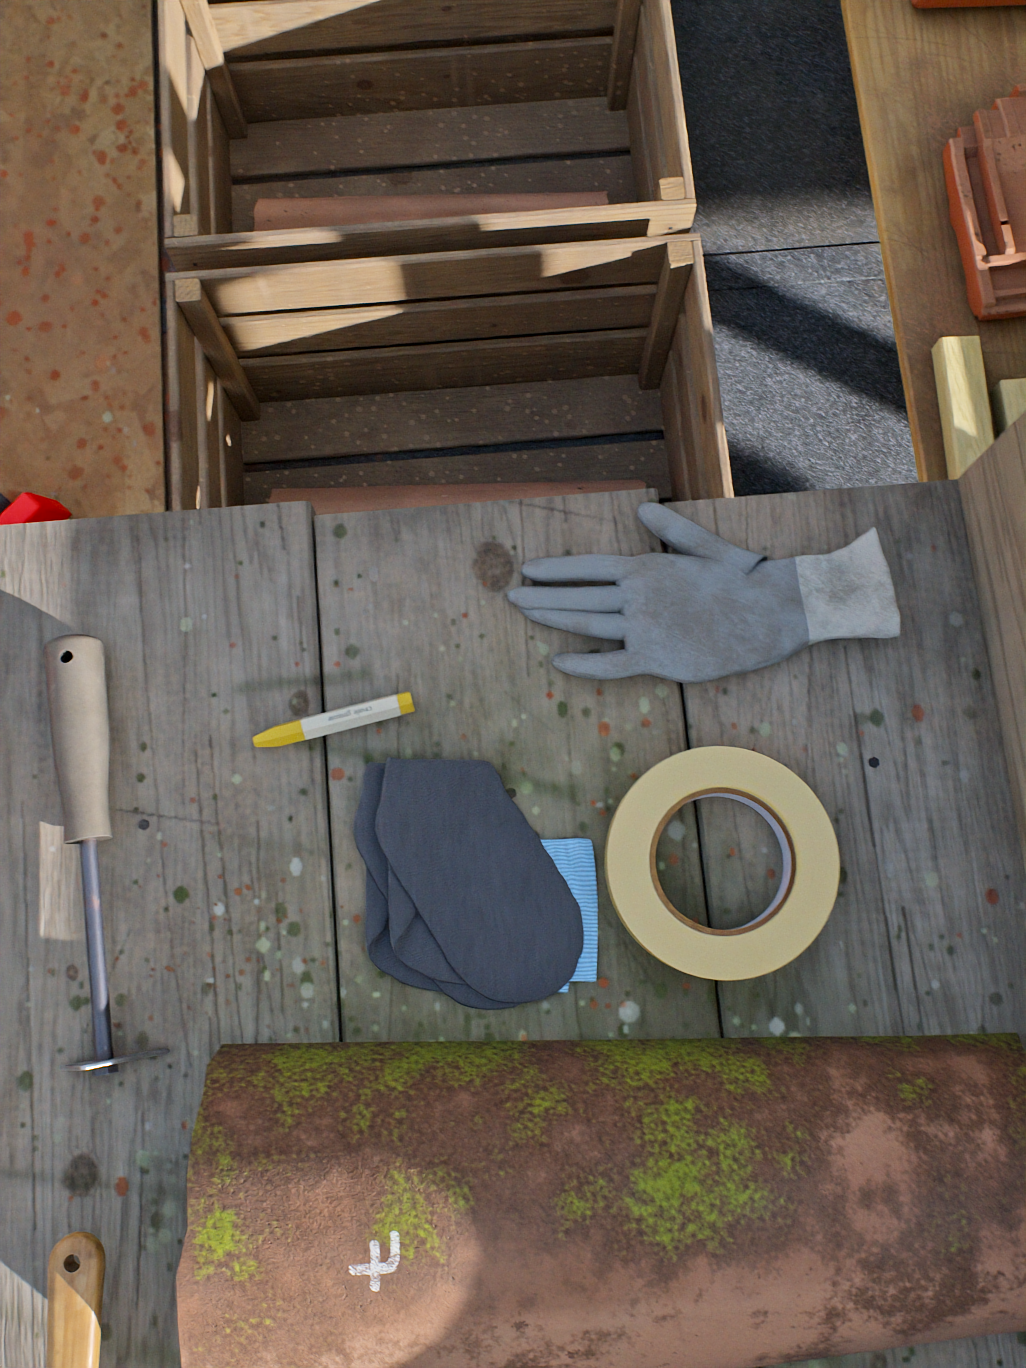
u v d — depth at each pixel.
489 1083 0.607
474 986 0.640
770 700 0.681
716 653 0.667
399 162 1.549
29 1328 0.613
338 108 1.550
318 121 1.561
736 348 1.508
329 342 1.347
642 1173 0.573
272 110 1.543
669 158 1.287
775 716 0.679
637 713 0.679
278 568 0.697
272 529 0.701
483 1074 0.613
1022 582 0.633
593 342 1.401
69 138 1.556
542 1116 0.590
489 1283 0.557
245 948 0.652
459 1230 0.560
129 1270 0.619
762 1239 0.565
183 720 0.678
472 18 1.416
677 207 1.215
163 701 0.680
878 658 0.686
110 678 0.683
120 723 0.678
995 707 0.681
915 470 1.475
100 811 0.647
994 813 0.668
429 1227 0.560
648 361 1.410
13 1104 0.636
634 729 0.678
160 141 1.566
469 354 1.404
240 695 0.681
